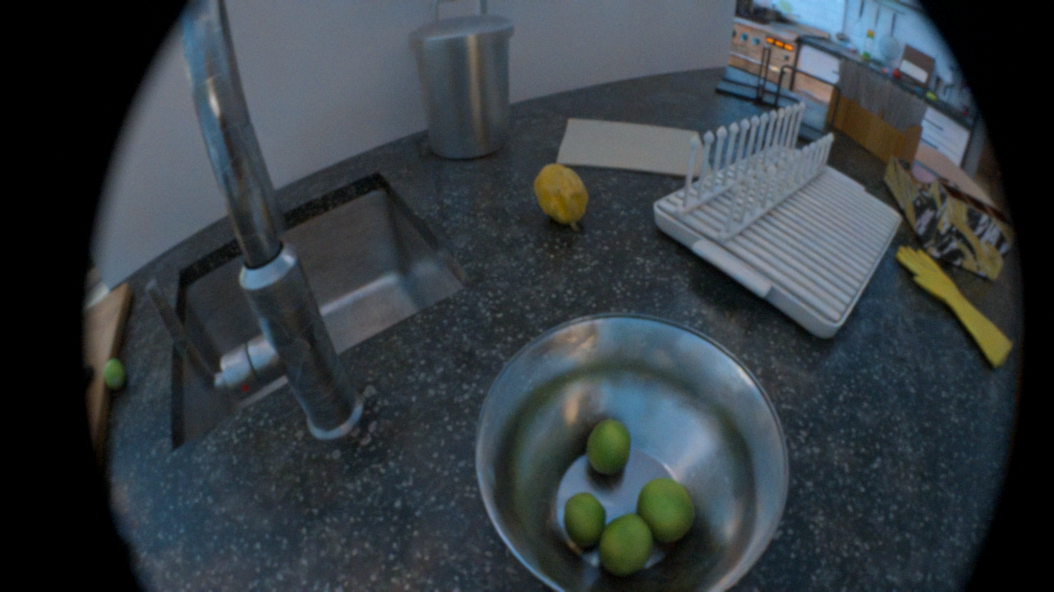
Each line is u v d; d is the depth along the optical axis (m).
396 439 0.350
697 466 0.313
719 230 0.506
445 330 0.435
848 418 0.356
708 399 0.314
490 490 0.239
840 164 0.764
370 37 0.676
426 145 0.756
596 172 0.666
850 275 0.456
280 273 0.251
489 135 0.695
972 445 0.319
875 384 0.382
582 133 0.763
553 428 0.329
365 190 0.695
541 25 0.882
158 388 0.374
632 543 0.258
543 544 0.272
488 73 0.626
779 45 2.420
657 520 0.272
